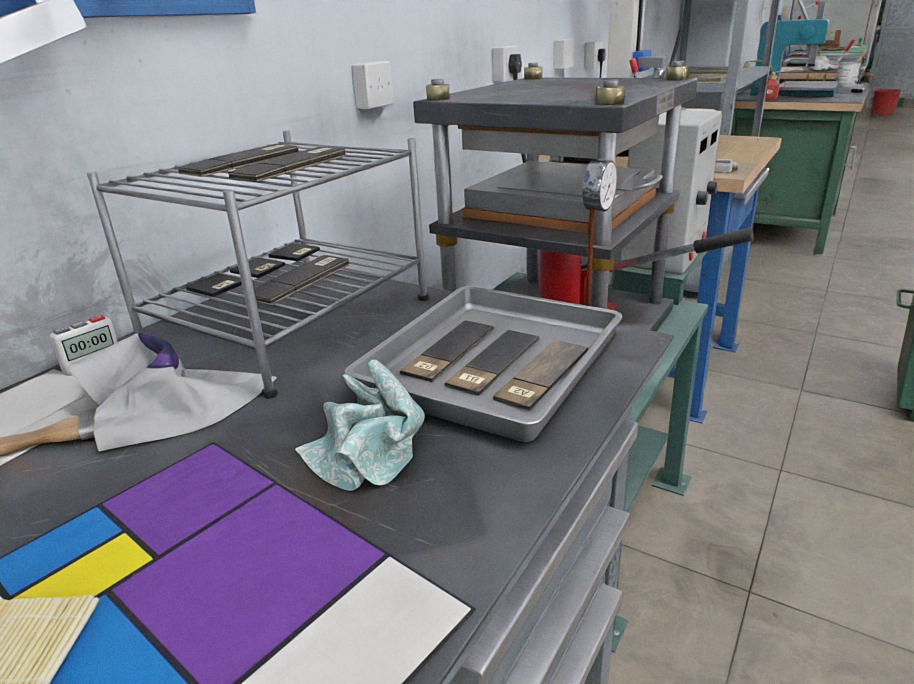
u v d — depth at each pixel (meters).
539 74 1.466
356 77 1.304
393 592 0.514
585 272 1.461
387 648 0.468
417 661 0.458
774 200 3.452
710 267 1.875
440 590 0.514
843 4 6.010
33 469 0.686
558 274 1.377
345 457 0.626
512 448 0.684
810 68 3.942
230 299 1.096
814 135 3.236
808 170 3.312
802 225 3.393
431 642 0.471
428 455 0.679
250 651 0.471
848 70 3.612
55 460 0.699
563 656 0.906
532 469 0.651
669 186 1.409
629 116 1.011
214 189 0.769
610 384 0.793
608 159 1.047
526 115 1.068
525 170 1.418
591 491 0.746
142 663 0.466
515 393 0.766
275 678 0.451
